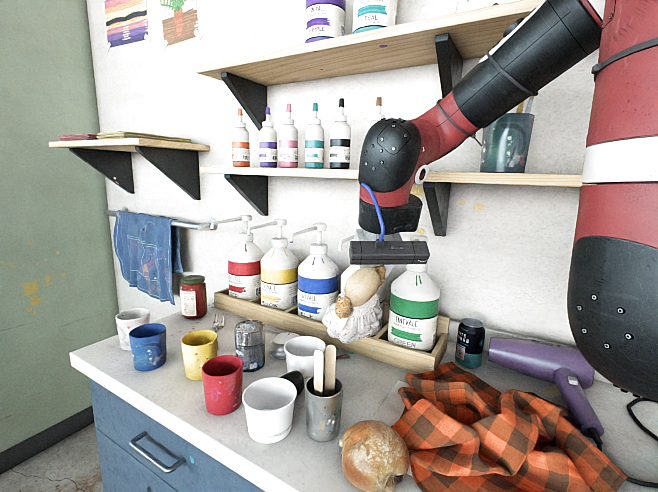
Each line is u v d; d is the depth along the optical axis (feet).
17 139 4.452
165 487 2.319
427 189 2.314
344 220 3.297
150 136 3.776
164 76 4.304
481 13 1.890
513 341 2.421
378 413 1.995
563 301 2.469
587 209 0.895
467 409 1.948
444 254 2.855
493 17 1.865
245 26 3.532
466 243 2.750
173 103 4.299
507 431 1.642
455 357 2.562
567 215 2.374
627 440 1.848
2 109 4.292
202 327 3.019
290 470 1.597
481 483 1.536
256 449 1.712
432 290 2.420
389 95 2.878
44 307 4.945
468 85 1.683
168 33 4.134
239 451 1.697
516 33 1.486
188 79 4.091
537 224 2.475
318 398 1.705
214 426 1.857
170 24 4.091
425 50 2.377
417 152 1.632
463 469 1.558
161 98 4.403
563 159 2.334
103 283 5.615
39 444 5.099
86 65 5.017
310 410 1.750
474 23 1.939
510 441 1.616
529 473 1.603
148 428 2.309
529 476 1.589
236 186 3.343
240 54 3.625
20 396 4.831
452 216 2.772
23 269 4.679
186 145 3.805
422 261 1.730
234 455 1.684
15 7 4.276
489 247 2.666
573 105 2.260
